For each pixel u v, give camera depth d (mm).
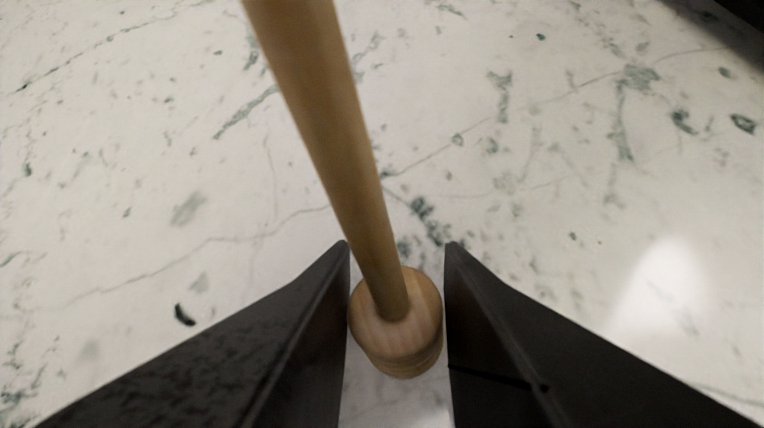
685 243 118
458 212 130
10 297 133
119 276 132
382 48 167
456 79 155
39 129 167
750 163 127
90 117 167
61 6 204
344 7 181
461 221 128
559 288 116
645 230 121
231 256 131
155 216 141
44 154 160
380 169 140
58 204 148
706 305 110
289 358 52
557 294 115
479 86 153
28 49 191
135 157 154
